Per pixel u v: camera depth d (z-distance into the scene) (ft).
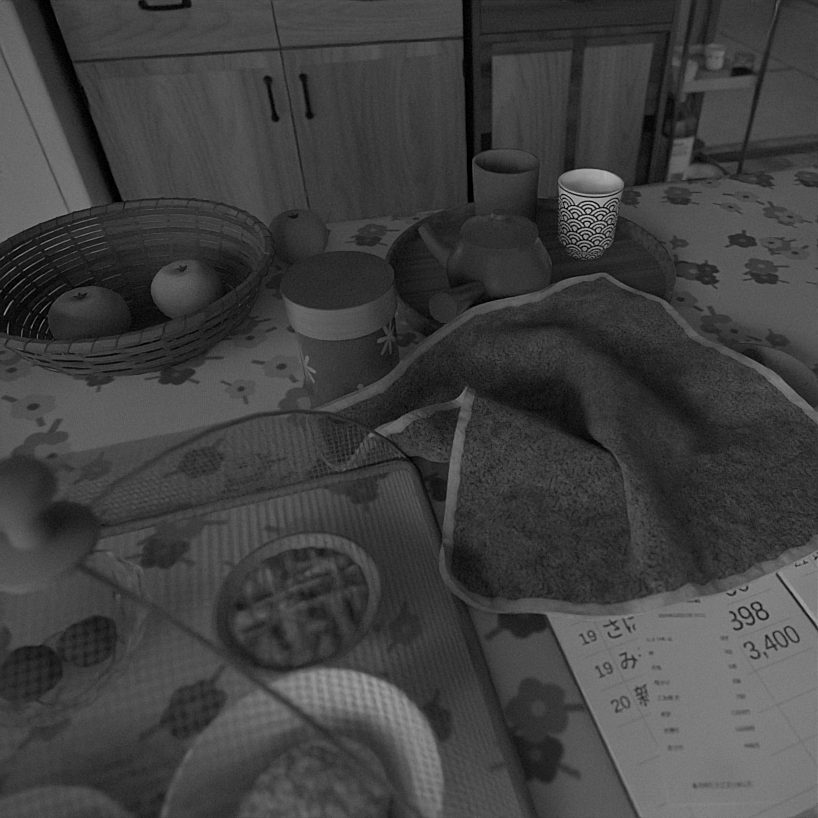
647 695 1.235
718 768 1.153
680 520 1.459
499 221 2.070
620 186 2.336
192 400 1.908
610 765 1.194
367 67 5.688
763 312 2.278
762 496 1.549
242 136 5.733
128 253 2.320
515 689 1.294
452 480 1.564
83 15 4.930
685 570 1.347
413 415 1.601
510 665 1.329
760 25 14.819
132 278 2.311
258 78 5.502
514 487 1.524
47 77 4.802
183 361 1.999
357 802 1.001
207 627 1.387
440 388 1.910
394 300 1.667
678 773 1.144
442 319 1.879
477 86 6.101
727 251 2.585
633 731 1.189
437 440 1.591
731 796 1.123
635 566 1.363
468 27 5.917
